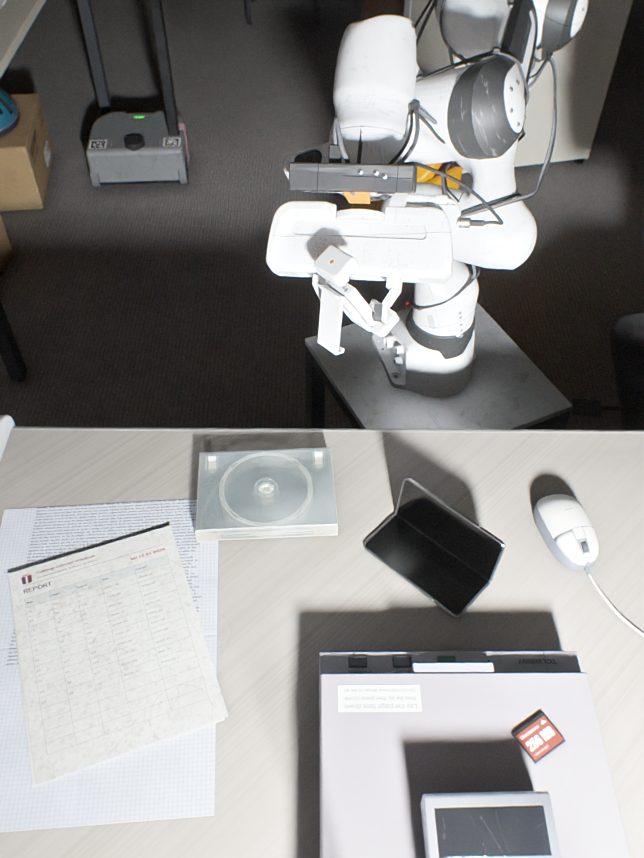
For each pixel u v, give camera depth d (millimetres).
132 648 963
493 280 2581
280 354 2343
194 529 1084
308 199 2883
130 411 2188
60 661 951
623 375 1624
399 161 812
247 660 960
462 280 1355
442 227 822
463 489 1133
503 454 1176
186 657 956
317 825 839
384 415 1469
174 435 1196
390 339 1521
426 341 1423
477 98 825
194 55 3658
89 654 957
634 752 891
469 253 1262
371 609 1006
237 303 2495
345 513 1104
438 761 817
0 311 2079
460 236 1249
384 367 1548
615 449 1184
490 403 1491
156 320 2439
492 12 935
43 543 1067
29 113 2801
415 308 1398
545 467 1161
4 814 843
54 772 867
